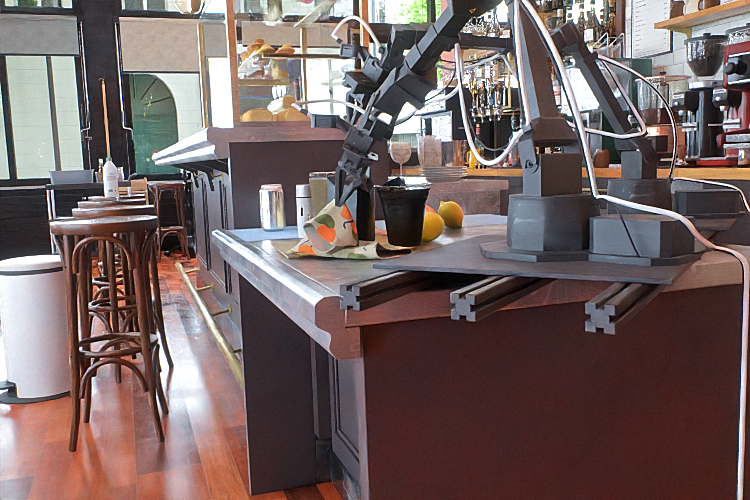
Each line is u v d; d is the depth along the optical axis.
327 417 2.198
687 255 0.892
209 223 4.697
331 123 1.321
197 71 8.454
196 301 4.088
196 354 3.793
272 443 2.150
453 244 1.168
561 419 1.092
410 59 1.220
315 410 2.216
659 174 3.090
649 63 3.783
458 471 1.043
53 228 2.492
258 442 2.136
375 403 0.989
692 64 3.251
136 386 3.270
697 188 2.906
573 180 1.029
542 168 0.989
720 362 1.181
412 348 0.999
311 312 0.941
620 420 1.128
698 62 3.220
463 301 0.773
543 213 0.975
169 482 2.259
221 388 3.197
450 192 2.251
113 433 2.696
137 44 8.221
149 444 2.576
